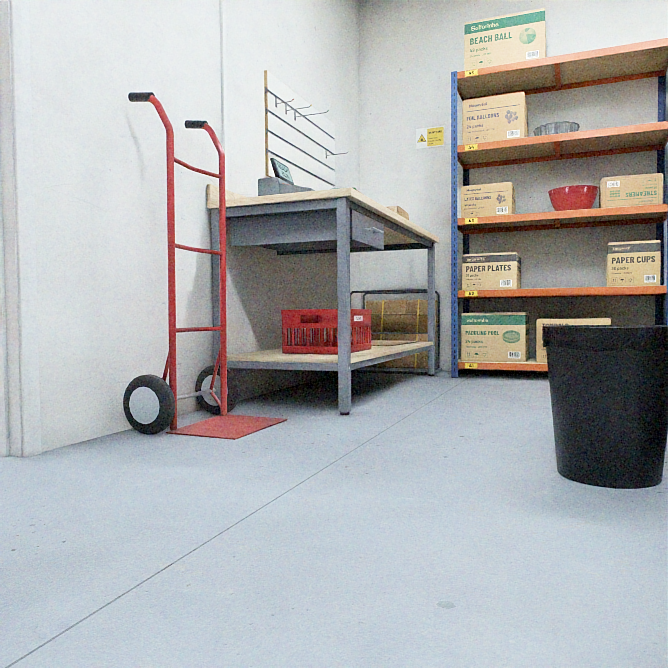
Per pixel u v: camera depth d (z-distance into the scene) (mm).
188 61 2355
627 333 1252
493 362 3524
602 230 3679
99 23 1911
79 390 1843
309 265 3453
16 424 1650
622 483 1299
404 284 4169
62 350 1780
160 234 2201
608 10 3619
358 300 4250
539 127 3517
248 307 2804
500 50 3471
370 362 2568
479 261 3569
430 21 4029
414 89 4089
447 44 3992
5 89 1617
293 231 2421
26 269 1646
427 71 4050
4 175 1631
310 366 2343
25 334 1646
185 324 2347
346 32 3993
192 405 2393
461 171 3990
